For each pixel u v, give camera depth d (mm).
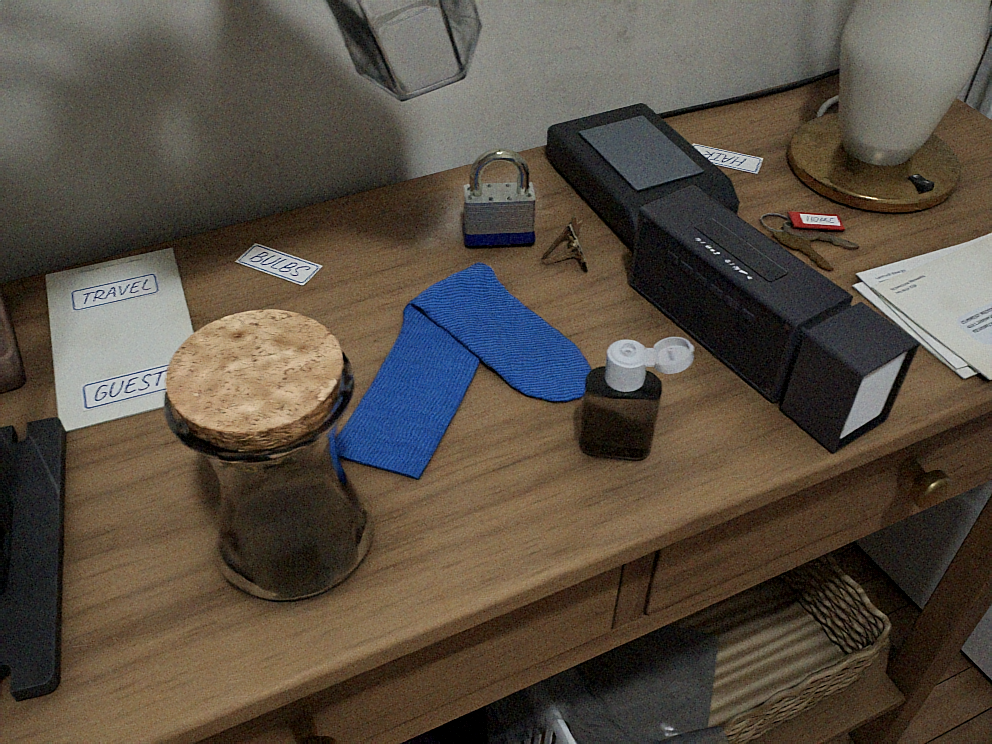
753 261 603
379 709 584
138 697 470
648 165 738
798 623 1202
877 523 744
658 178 726
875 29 694
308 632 495
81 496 556
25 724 460
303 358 445
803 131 815
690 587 666
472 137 823
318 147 764
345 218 749
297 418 419
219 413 420
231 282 693
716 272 605
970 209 763
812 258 713
